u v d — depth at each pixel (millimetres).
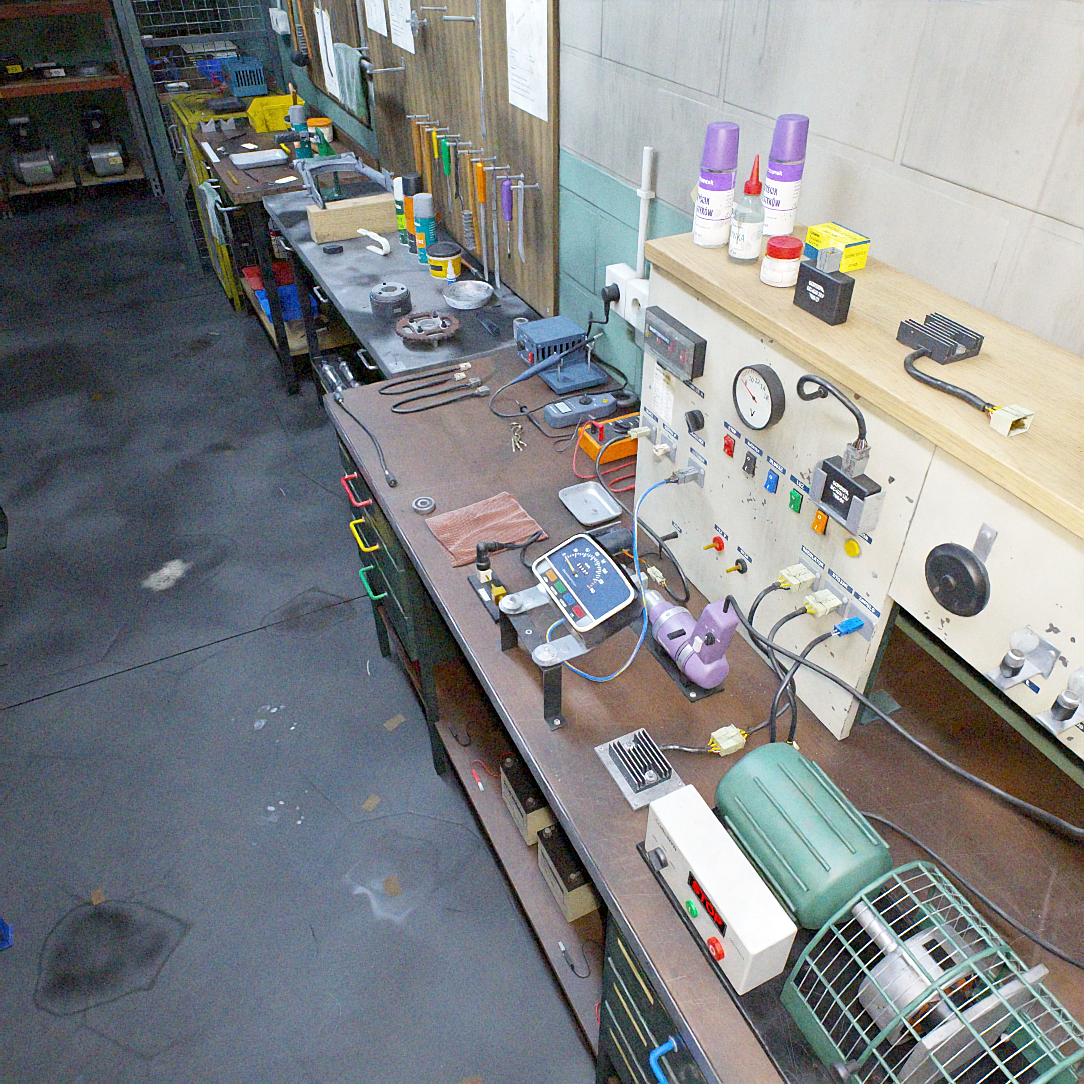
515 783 1788
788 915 941
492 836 1836
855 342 1012
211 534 2965
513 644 1350
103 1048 1702
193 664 2496
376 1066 1674
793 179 1225
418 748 2260
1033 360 974
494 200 2232
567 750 1202
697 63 1450
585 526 1594
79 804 2135
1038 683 868
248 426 3511
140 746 2271
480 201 2302
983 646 920
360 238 2785
